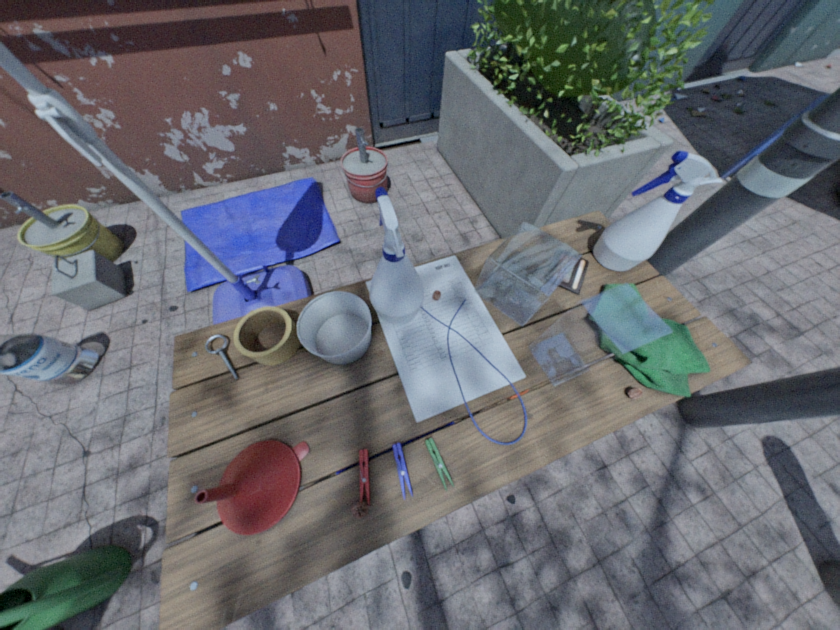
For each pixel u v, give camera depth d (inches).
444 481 14.97
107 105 48.22
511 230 54.44
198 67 48.34
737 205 28.97
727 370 18.76
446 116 64.23
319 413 16.90
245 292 40.81
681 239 34.57
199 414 16.73
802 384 29.25
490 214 59.74
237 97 53.59
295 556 13.63
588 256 23.46
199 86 50.38
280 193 64.26
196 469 15.35
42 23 39.29
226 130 57.35
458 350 19.04
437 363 18.56
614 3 34.27
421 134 76.88
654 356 16.81
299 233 58.33
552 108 51.70
